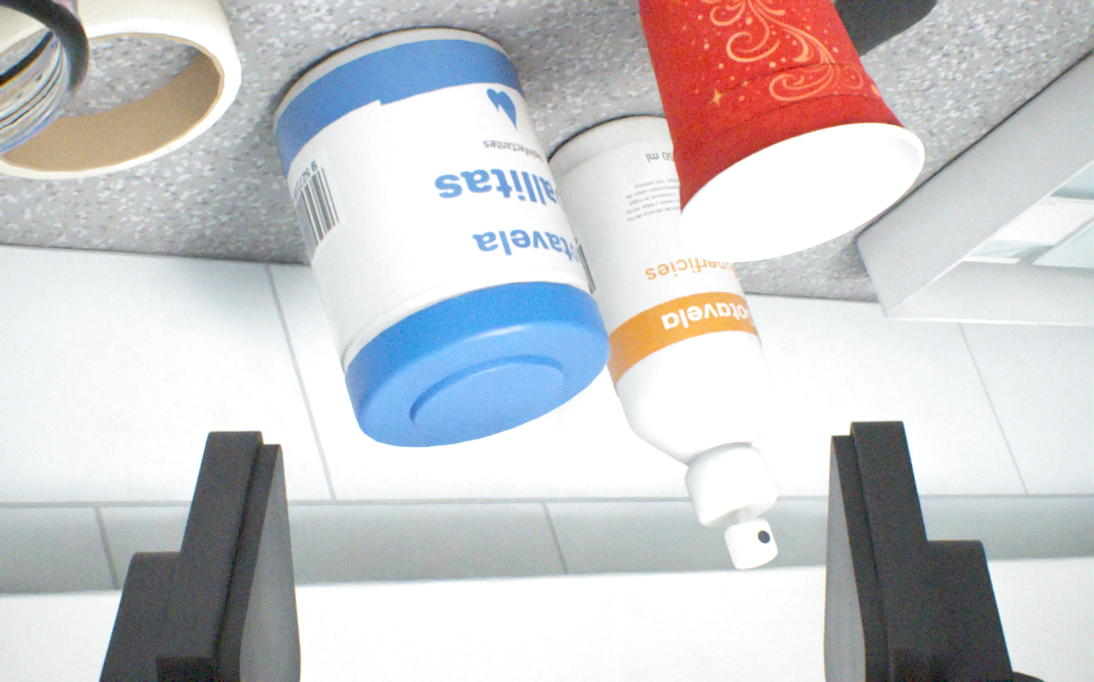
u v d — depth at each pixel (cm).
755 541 90.8
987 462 119.3
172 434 90.4
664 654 93.6
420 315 80.9
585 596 92.6
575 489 101.5
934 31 97.1
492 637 88.8
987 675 22.4
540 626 90.5
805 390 113.6
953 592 24.4
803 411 112.8
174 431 90.5
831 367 115.6
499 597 90.0
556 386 84.7
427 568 94.7
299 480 93.0
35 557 84.3
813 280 115.6
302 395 95.1
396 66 84.1
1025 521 118.8
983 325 124.6
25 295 89.5
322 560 91.8
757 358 92.7
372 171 83.0
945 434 118.4
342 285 83.2
